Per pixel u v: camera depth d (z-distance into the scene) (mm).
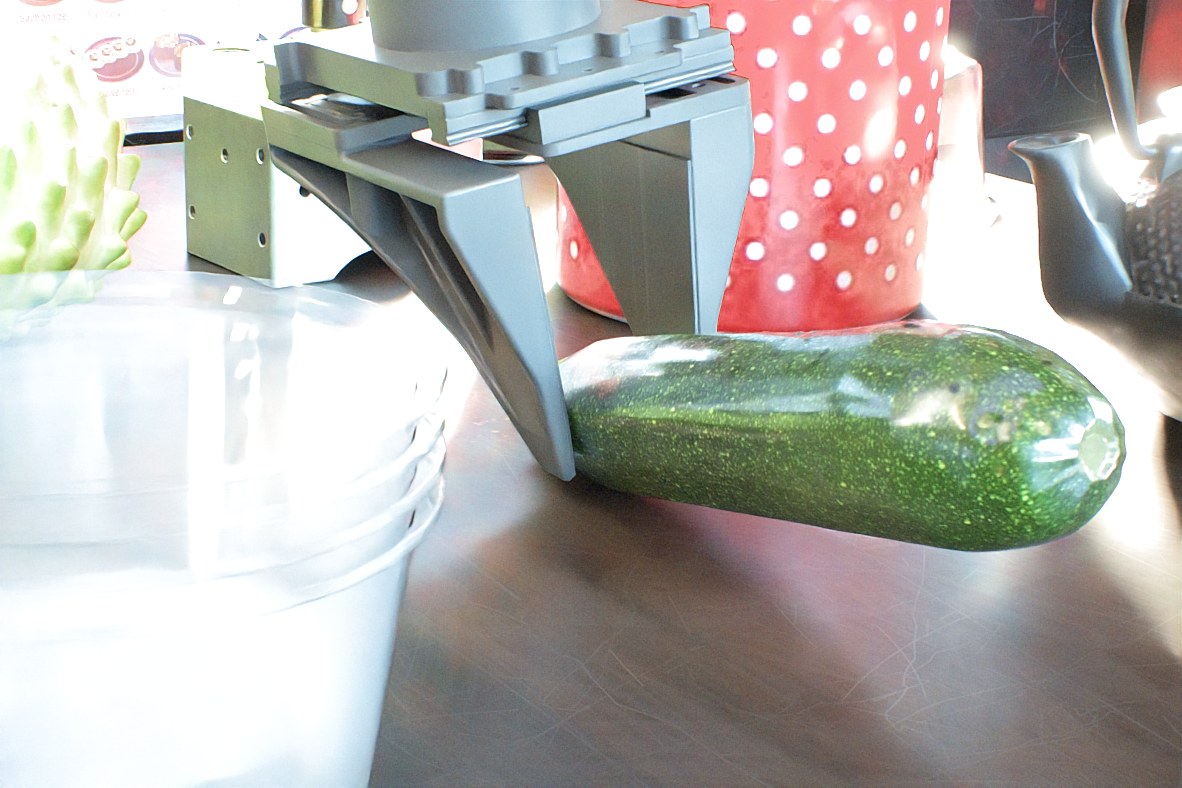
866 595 446
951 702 397
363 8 695
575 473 494
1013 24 1223
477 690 395
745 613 435
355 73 492
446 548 464
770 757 373
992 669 412
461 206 457
